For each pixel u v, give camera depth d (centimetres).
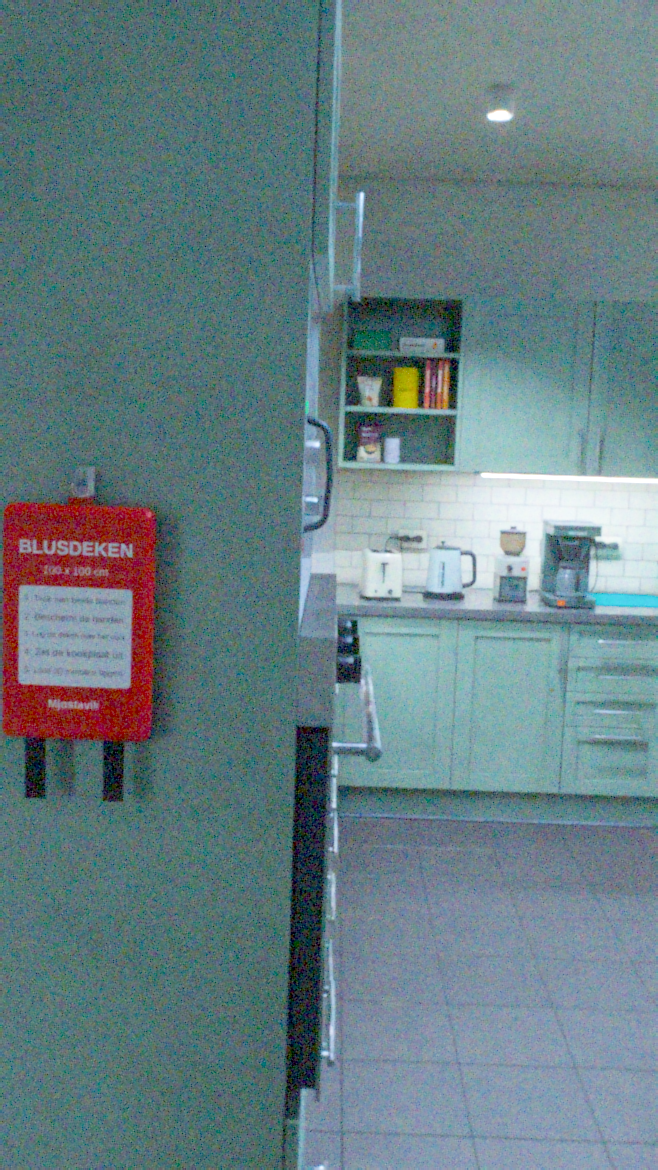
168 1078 136.8
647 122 387.9
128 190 122.8
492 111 353.3
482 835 449.2
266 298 124.3
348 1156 246.6
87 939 134.5
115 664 125.7
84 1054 136.5
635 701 452.6
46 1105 137.4
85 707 126.4
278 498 127.2
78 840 132.8
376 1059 285.3
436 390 474.5
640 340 460.6
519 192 484.3
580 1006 315.7
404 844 436.3
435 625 449.2
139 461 126.8
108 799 128.3
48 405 126.0
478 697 453.8
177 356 125.2
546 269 488.5
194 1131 137.7
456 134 411.7
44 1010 135.7
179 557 128.2
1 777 131.9
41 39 120.8
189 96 121.5
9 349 125.3
